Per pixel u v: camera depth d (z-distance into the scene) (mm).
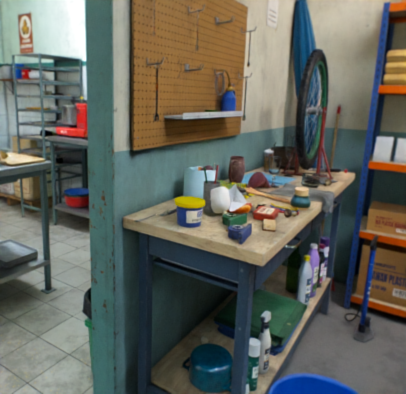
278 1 2635
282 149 2849
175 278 1977
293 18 2944
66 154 5137
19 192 5173
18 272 2796
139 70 1475
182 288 2055
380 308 2797
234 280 1363
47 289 3056
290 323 2011
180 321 2088
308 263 2332
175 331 2056
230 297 2464
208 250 1337
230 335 2060
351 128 3114
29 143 4931
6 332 2523
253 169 2681
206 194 1630
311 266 2433
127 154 1522
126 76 1454
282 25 2767
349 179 2480
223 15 1969
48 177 5208
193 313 2207
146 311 1623
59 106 5062
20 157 2900
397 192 3001
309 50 2868
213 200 1564
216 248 1317
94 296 1631
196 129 1899
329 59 3123
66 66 4865
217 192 1559
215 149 2153
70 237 4229
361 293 2895
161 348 1957
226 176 2325
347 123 3124
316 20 3131
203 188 1656
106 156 1458
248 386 1576
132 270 1656
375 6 2885
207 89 1936
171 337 2028
